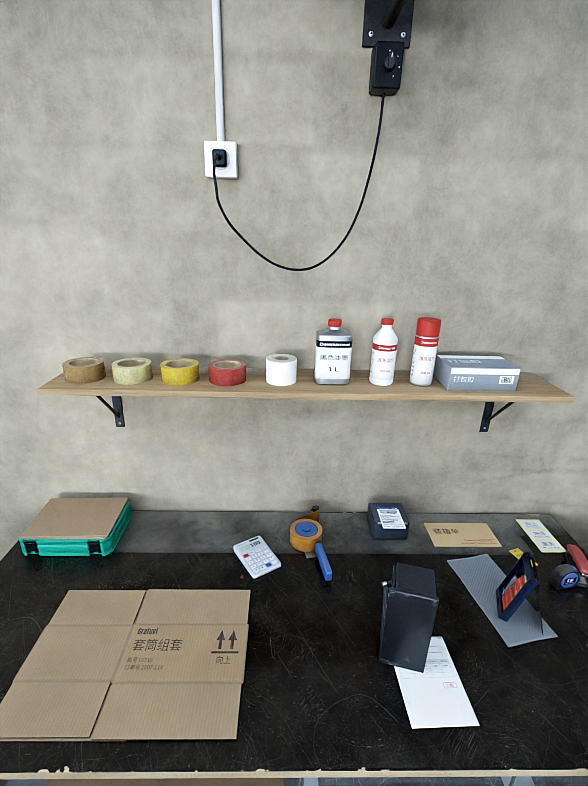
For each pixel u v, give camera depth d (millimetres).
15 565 1270
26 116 1080
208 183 1144
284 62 1045
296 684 955
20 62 1037
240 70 1050
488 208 1178
